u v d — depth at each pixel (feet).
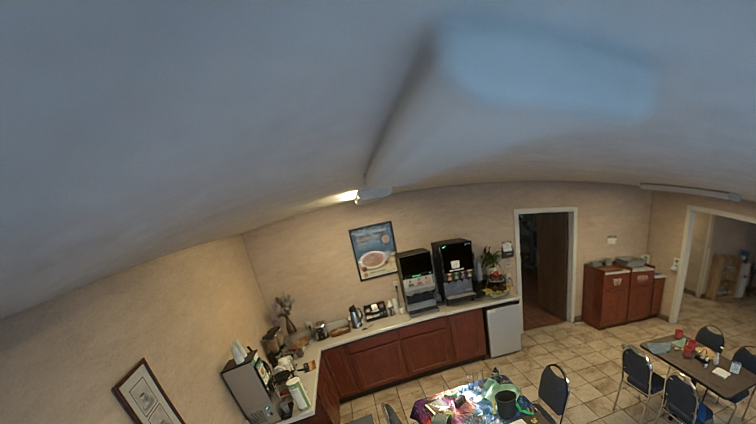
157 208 1.225
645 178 7.941
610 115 0.798
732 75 0.642
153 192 0.930
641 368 10.111
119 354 2.881
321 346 11.574
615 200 15.126
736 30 0.379
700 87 0.833
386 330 12.386
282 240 9.833
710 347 11.554
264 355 9.818
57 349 1.686
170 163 0.737
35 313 1.343
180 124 0.506
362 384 13.309
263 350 9.811
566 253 16.495
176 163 0.773
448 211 12.267
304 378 9.619
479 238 13.621
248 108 0.643
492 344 15.161
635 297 17.516
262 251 9.653
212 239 5.916
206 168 1.038
